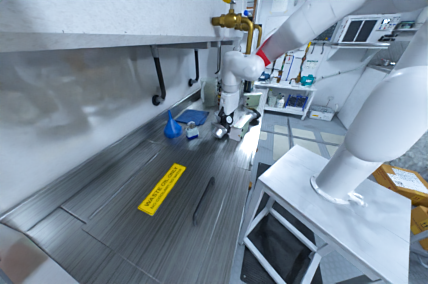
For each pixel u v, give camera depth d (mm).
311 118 2524
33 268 360
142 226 324
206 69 1066
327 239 404
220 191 398
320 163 609
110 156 474
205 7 316
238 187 416
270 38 450
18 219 306
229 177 438
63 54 326
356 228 401
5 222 289
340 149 419
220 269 269
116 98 465
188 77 853
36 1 101
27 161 310
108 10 144
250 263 900
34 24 103
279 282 739
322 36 2039
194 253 283
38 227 329
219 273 264
